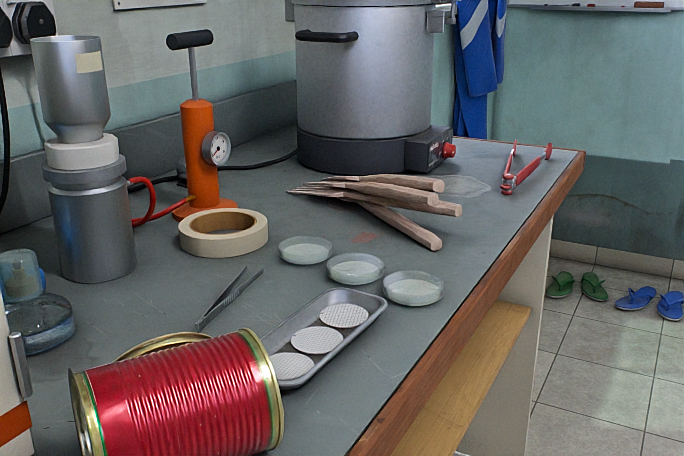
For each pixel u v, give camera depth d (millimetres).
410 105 1065
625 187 2761
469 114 2380
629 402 2001
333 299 668
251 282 719
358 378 553
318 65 1045
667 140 2629
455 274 738
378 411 514
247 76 1295
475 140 1302
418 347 598
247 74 1294
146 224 888
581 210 2877
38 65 652
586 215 2874
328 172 1099
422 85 1073
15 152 876
